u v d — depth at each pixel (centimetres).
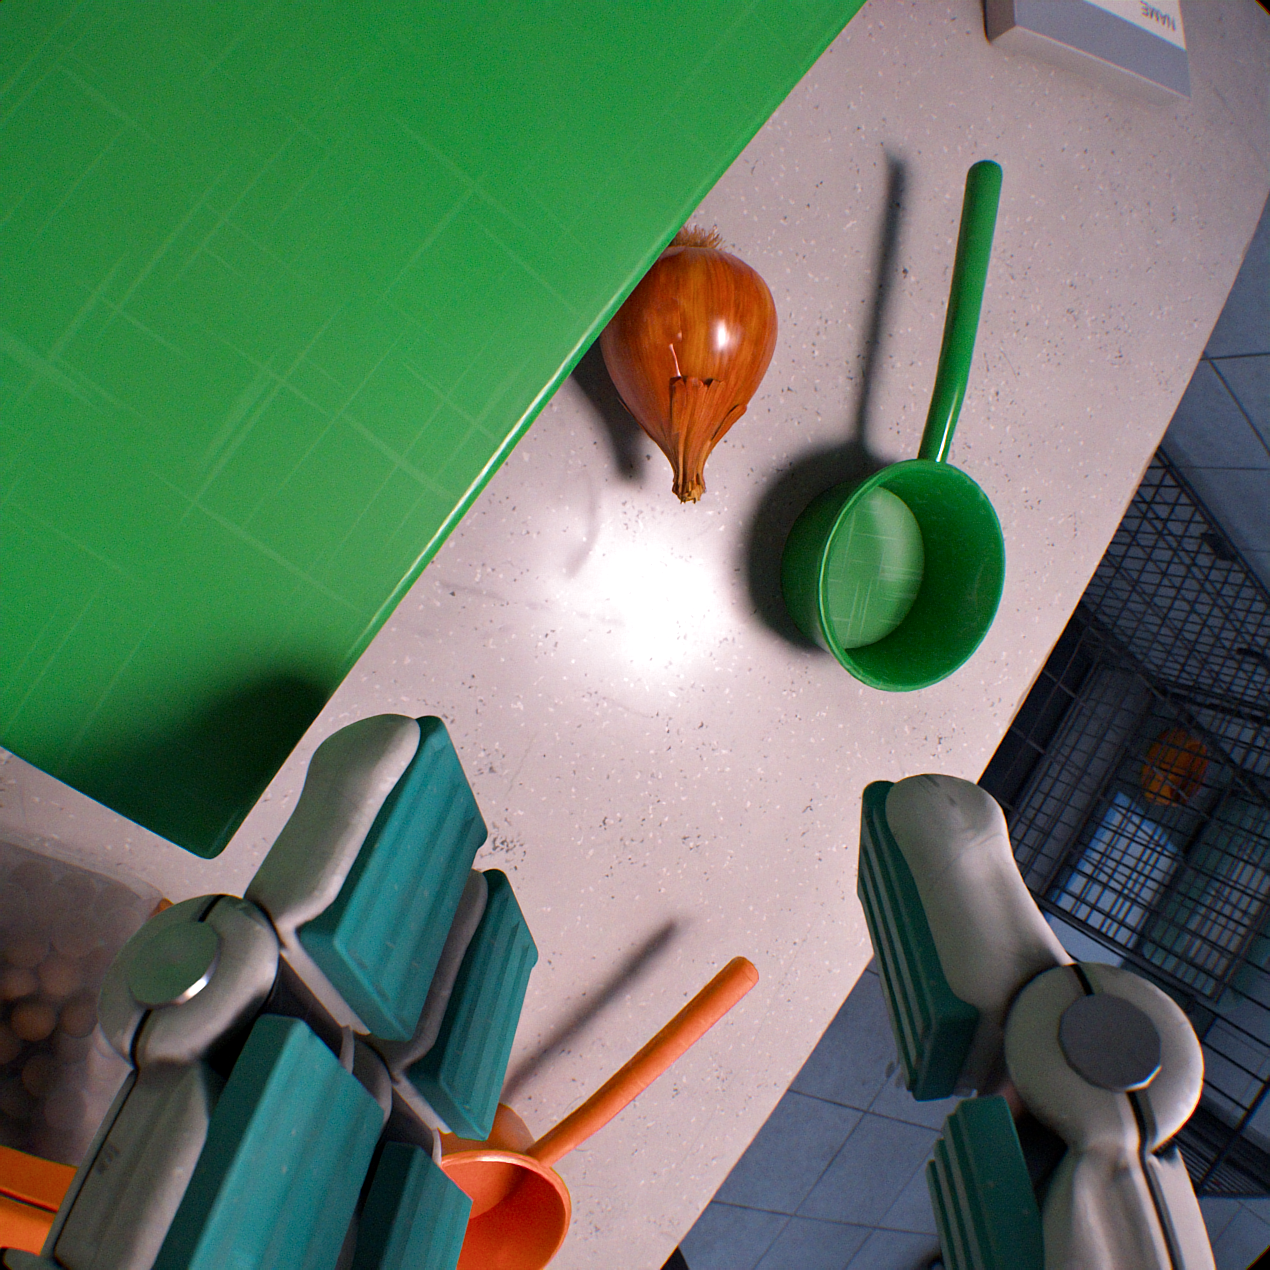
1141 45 25.7
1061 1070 5.2
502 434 9.3
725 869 27.5
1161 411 31.0
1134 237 28.9
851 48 23.3
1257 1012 203.6
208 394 8.1
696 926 27.6
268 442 8.5
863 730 28.5
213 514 8.4
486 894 9.0
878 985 155.9
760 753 27.1
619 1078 23.7
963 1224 5.1
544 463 22.6
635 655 24.7
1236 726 164.4
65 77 7.0
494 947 8.6
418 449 9.0
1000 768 154.3
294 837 6.6
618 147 9.1
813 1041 30.7
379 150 8.2
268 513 8.6
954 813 7.2
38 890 18.0
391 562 9.2
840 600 26.7
